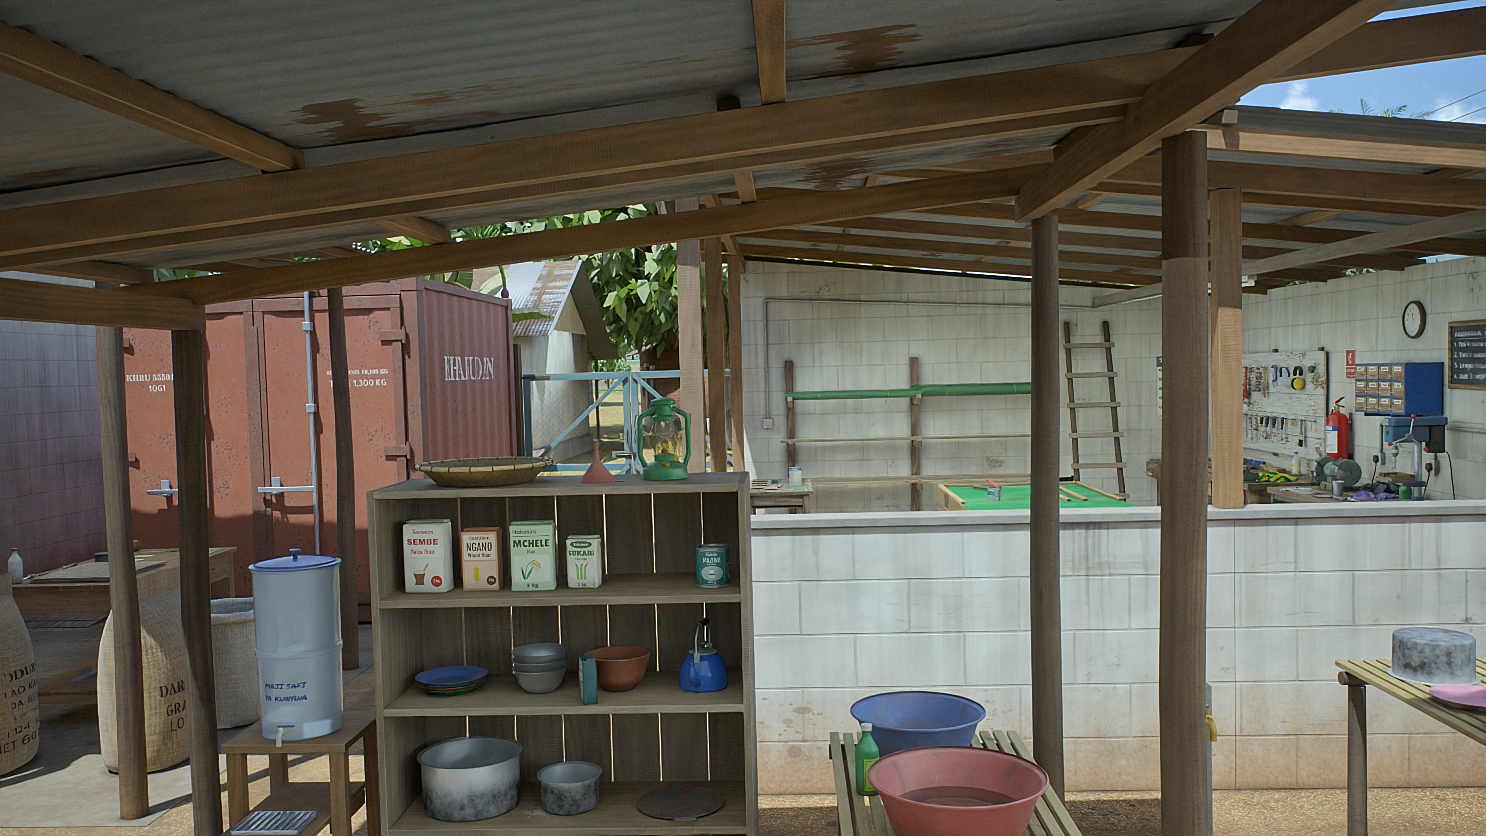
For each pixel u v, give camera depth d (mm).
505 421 11371
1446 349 7388
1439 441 7246
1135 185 5710
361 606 8728
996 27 2272
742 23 1998
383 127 2474
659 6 1851
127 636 4866
